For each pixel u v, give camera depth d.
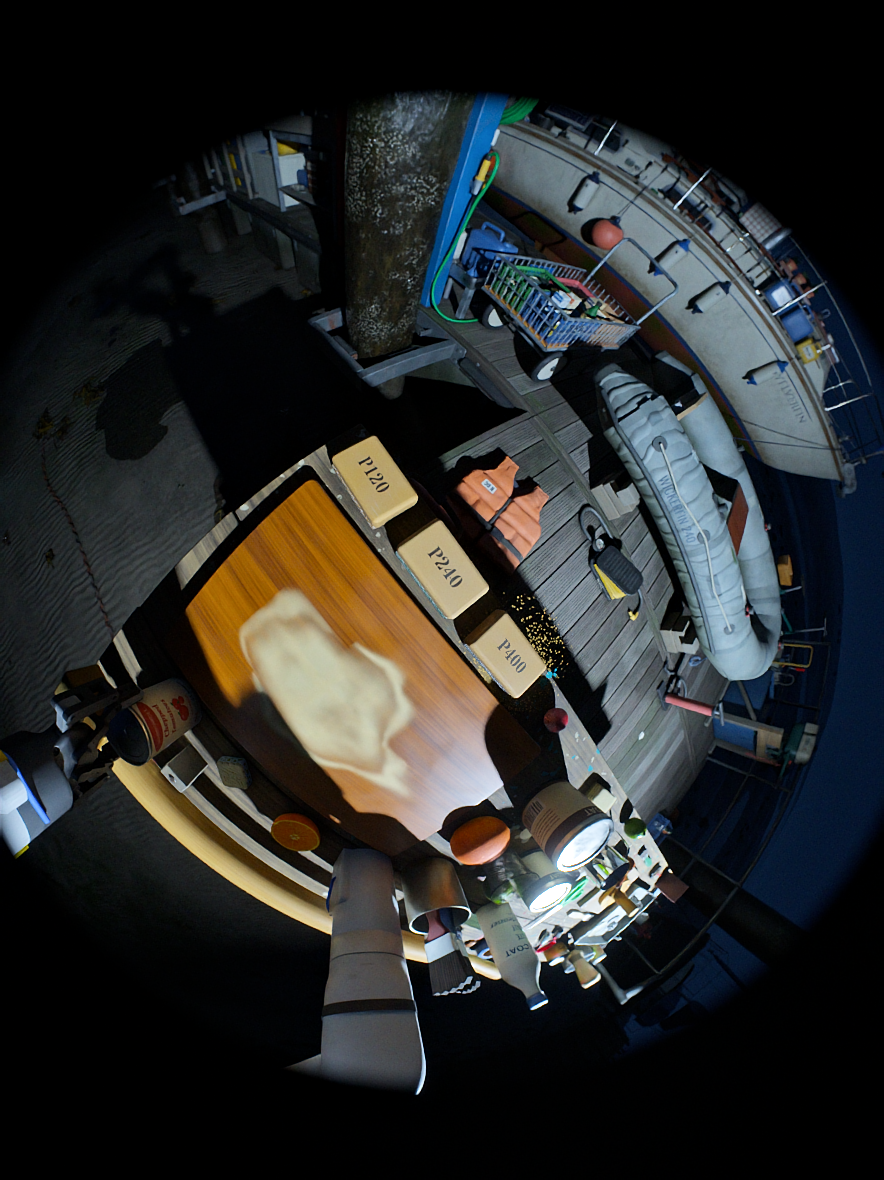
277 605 0.274
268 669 0.269
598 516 1.363
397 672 0.305
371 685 0.298
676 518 0.924
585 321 0.770
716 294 0.841
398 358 1.163
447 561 0.303
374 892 0.218
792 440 1.380
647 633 1.483
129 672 0.221
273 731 0.266
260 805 0.264
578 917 0.404
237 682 0.258
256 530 0.268
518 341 1.315
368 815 0.289
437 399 2.013
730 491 1.124
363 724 0.293
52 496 1.025
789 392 1.021
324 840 0.283
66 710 0.073
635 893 0.490
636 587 1.217
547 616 1.290
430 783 0.311
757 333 0.865
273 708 0.268
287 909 0.179
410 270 0.687
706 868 1.041
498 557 1.147
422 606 0.328
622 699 1.422
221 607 0.256
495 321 1.186
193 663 0.243
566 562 1.314
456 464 1.185
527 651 0.325
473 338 1.236
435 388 1.915
